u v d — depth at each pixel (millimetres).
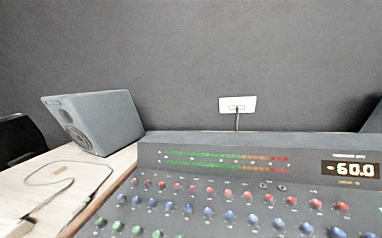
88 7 452
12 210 279
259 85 475
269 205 190
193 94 547
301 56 405
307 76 430
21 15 516
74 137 453
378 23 336
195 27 420
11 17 528
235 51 433
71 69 604
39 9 489
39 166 439
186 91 546
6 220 232
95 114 397
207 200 206
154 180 259
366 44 361
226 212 175
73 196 302
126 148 512
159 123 672
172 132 340
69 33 515
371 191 198
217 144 258
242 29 399
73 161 447
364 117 461
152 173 280
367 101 433
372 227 154
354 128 488
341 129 500
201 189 228
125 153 474
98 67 570
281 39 392
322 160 215
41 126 910
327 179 213
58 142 979
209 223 173
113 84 601
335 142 230
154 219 185
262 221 170
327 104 463
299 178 222
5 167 539
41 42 561
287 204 189
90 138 399
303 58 406
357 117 465
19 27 545
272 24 378
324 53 390
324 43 378
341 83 421
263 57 426
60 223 243
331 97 448
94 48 527
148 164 294
